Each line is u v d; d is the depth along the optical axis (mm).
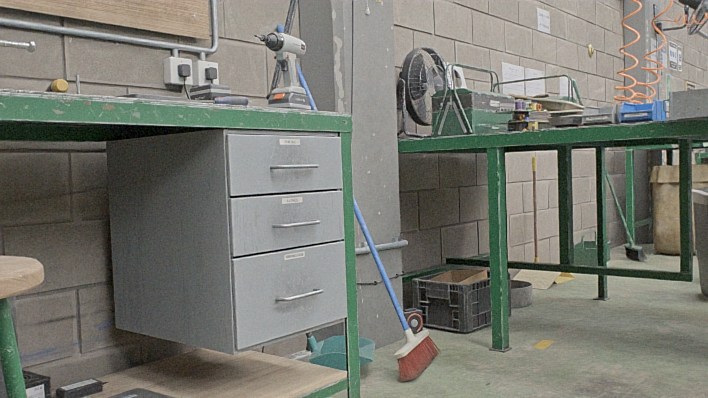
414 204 3260
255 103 2452
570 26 4810
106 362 1991
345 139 1881
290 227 1651
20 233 1795
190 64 2171
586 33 5059
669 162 5934
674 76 7076
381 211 2702
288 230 1696
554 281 3990
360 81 2594
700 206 3380
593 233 5178
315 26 2566
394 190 2771
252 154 1601
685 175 2660
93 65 1957
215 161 1576
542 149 3683
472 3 3699
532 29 4324
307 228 1751
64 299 1890
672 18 6989
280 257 1674
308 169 1753
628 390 2092
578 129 2327
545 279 3908
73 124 1829
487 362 2445
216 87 2007
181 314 1702
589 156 5114
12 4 1746
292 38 1843
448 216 3506
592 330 2853
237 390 1763
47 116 1217
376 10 2673
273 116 1658
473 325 2906
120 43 2024
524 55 4216
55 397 1761
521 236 4189
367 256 2631
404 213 3194
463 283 2927
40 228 1837
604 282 3460
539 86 4385
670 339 2665
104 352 1986
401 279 2811
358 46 2584
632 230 5052
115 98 1323
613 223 5546
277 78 2068
